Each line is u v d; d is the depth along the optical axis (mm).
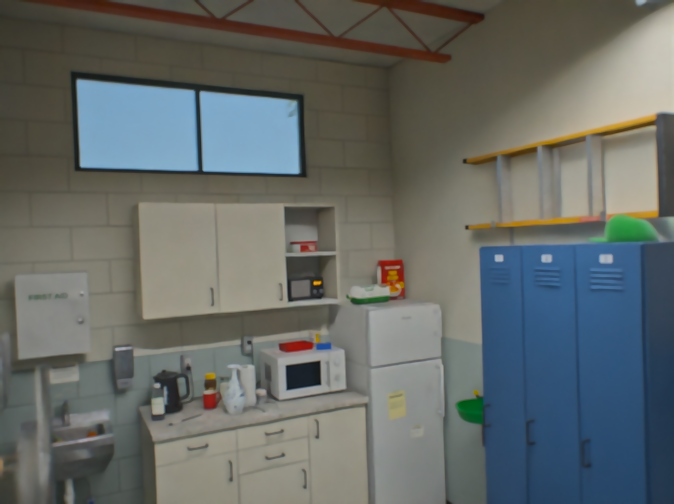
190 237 3218
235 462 3054
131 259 3374
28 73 3125
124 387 3264
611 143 2530
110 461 3321
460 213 3511
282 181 3818
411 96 3947
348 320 3700
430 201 3792
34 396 3140
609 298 2075
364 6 3088
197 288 3236
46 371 1181
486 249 2670
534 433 2438
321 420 3291
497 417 2646
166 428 2941
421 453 3618
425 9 3073
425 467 3633
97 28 3264
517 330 2506
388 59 3987
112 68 3325
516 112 3048
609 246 2067
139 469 3395
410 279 4049
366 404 3520
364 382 3532
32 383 3135
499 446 2642
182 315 3198
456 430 3633
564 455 2294
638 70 2399
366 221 4121
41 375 1175
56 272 3155
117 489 3339
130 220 3371
